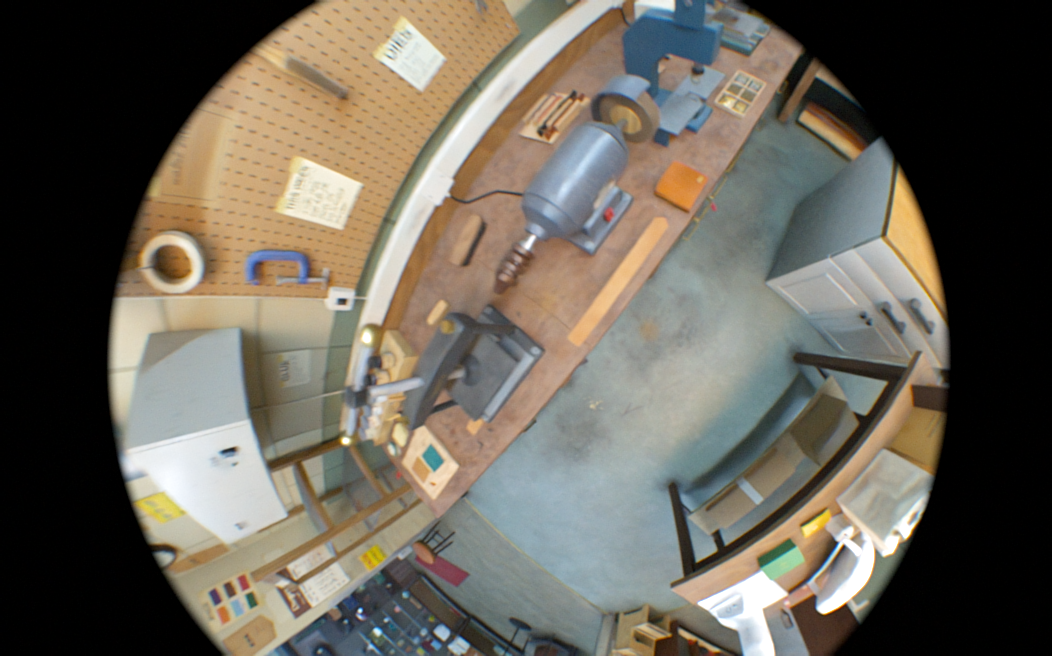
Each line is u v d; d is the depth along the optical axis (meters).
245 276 0.243
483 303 0.587
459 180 0.518
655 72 0.224
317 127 0.183
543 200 0.297
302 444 0.667
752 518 0.947
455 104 0.337
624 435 1.310
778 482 0.720
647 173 0.372
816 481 0.372
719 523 0.876
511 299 0.552
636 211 0.401
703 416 1.094
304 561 0.706
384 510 1.352
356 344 0.641
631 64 0.225
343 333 0.591
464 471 0.702
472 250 0.576
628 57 0.210
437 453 0.722
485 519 1.925
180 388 0.129
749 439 0.969
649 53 0.178
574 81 0.374
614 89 0.200
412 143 0.344
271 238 0.252
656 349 1.179
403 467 0.875
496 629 2.420
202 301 0.186
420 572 3.005
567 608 1.697
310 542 0.448
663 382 1.181
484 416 0.597
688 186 0.327
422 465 0.774
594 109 0.272
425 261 0.654
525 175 0.489
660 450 1.221
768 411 0.907
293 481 0.704
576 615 1.664
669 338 1.140
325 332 0.530
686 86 0.225
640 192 0.388
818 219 0.444
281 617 0.379
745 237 0.852
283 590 0.495
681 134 0.312
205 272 0.163
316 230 0.327
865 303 0.324
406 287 0.667
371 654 1.389
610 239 0.436
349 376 0.695
